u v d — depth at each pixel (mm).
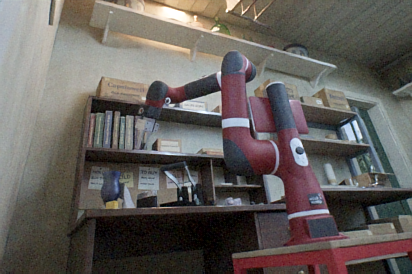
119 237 1566
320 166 2630
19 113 860
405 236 837
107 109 1860
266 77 2922
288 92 2519
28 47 774
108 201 1203
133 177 1784
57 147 1680
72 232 1360
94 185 1656
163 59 2406
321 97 2830
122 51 2251
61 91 1861
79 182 1460
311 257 735
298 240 912
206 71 2569
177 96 1463
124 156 1711
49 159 1628
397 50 3890
